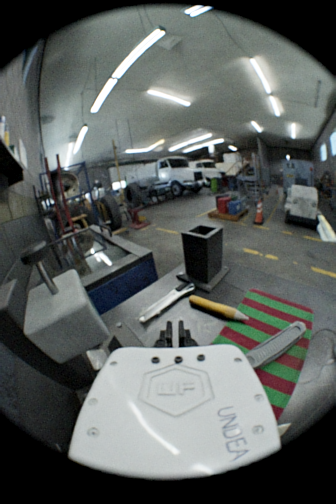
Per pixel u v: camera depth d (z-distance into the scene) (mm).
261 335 178
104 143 7796
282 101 2686
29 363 66
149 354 81
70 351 93
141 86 3039
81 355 163
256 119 5703
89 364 156
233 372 54
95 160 10780
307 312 170
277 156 12060
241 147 14444
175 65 2024
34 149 1743
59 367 91
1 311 54
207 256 301
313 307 172
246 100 3728
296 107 2580
